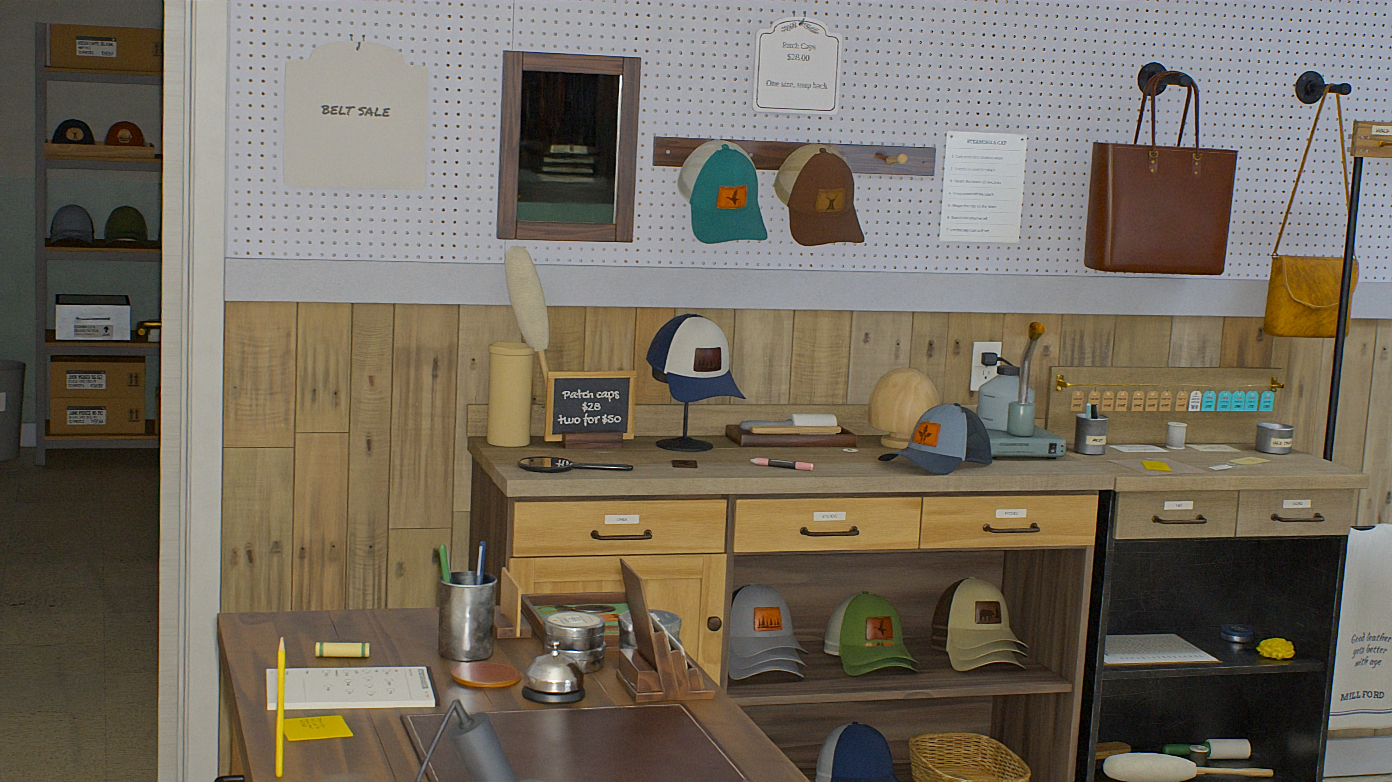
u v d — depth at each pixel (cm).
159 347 814.9
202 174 414.4
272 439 429.1
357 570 439.1
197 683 431.9
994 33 458.9
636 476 405.7
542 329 426.6
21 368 814.3
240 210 419.1
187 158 420.5
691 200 428.9
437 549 443.3
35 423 843.4
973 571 477.5
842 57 449.8
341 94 419.5
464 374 438.4
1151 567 490.7
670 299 446.3
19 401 817.0
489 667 265.8
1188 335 486.0
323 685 254.5
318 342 428.2
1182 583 493.9
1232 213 483.7
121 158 798.5
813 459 432.9
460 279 432.5
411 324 433.3
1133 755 467.1
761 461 422.6
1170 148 461.5
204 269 417.7
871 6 449.7
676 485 405.9
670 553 410.5
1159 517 447.5
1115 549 487.0
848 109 452.3
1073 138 468.8
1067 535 435.1
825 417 454.1
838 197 431.9
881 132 455.4
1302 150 486.1
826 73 448.0
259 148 418.0
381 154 423.7
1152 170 459.9
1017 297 469.6
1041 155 467.3
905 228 461.0
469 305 436.1
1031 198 468.4
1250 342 491.2
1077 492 436.2
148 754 491.3
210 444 424.1
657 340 433.6
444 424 439.0
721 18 440.6
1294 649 480.1
